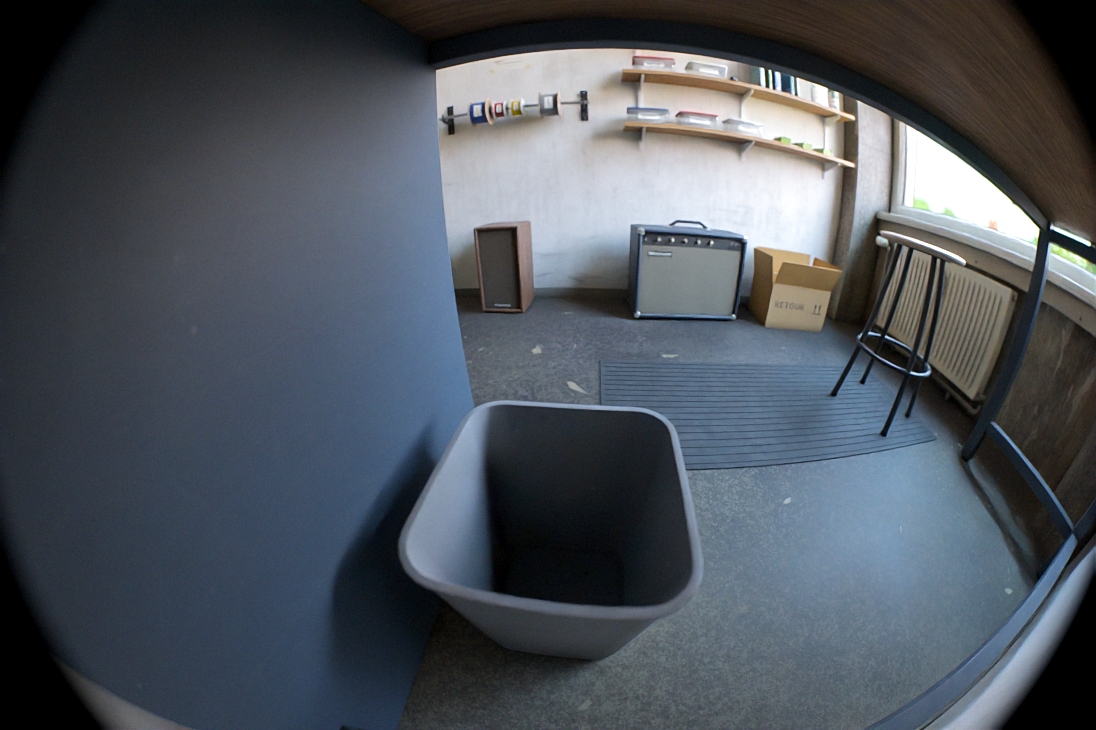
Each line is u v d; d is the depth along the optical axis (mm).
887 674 162
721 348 1289
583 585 490
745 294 1747
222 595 105
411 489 389
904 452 607
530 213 1732
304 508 208
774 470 682
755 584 438
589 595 471
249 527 148
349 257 268
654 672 334
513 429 456
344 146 229
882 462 606
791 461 692
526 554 553
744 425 843
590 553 550
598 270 1833
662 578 289
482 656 372
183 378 112
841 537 464
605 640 262
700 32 257
